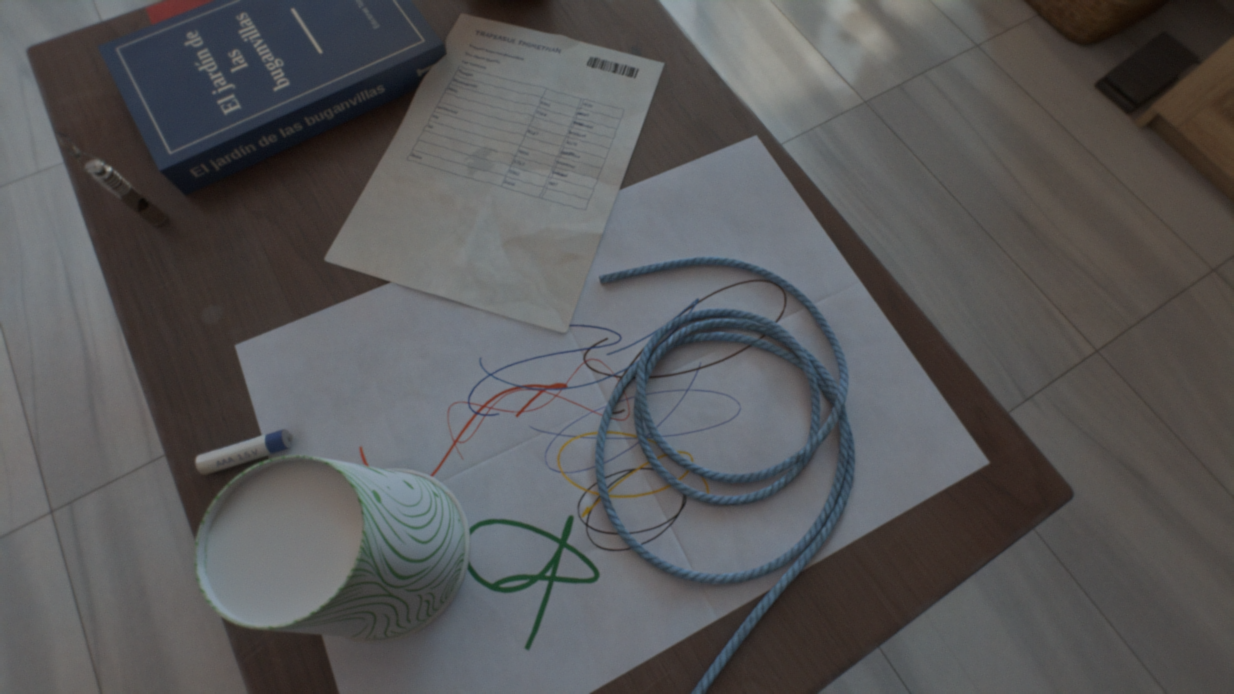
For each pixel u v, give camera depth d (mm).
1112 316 1035
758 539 306
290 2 396
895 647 836
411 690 276
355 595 201
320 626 204
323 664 279
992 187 1124
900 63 1229
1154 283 1061
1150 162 1158
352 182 375
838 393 323
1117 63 1250
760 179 386
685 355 340
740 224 373
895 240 1075
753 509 311
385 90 390
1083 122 1189
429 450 316
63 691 783
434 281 351
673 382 334
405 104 398
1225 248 1093
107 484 879
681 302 352
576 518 306
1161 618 861
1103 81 1204
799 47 1236
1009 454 326
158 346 332
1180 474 938
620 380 331
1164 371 1001
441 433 320
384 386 328
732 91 412
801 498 314
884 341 348
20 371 935
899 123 1172
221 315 340
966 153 1151
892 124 1171
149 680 791
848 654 288
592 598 293
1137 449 950
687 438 323
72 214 1038
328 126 387
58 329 962
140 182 370
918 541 308
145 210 344
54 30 1185
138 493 875
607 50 421
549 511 307
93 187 367
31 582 828
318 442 316
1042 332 1019
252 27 387
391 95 396
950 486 319
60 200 1047
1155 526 908
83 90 394
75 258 1008
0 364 938
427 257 357
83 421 910
